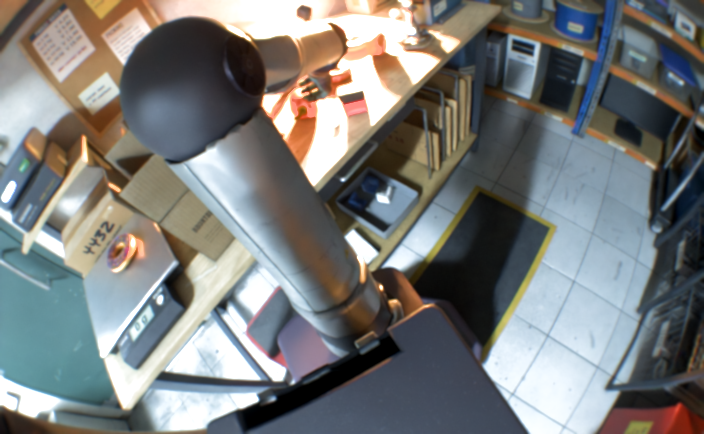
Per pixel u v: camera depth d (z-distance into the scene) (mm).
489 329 1116
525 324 1081
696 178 726
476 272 1262
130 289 544
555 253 1189
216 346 1413
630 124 1227
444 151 1385
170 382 604
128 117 132
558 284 1115
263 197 192
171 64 119
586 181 1311
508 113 1704
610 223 1156
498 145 1595
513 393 954
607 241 1121
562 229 1233
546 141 1515
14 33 288
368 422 103
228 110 147
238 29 167
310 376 127
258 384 997
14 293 589
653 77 866
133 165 517
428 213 1495
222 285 546
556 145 1481
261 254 234
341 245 281
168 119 131
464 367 105
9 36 272
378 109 690
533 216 1312
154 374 489
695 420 233
